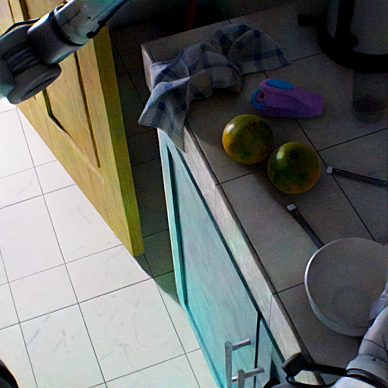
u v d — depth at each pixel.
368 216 1.082
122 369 1.904
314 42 1.334
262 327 1.102
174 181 1.483
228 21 1.382
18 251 2.156
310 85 1.262
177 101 1.244
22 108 2.462
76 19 1.076
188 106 1.219
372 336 0.825
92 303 2.035
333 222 1.078
